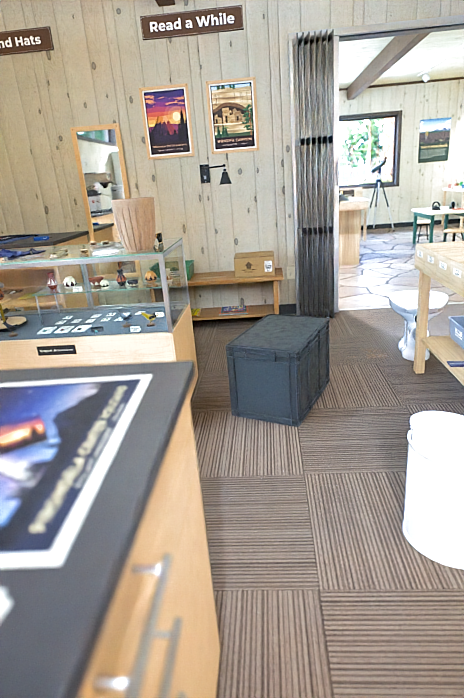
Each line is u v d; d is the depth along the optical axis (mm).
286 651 1268
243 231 4090
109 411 740
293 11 3496
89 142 3895
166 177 3969
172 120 3797
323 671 1209
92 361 2306
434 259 2398
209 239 4132
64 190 4057
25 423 722
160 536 665
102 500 530
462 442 1536
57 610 395
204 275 4093
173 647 547
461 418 1515
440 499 1433
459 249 2501
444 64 7552
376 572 1492
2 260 2214
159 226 4118
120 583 494
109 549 457
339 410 2519
